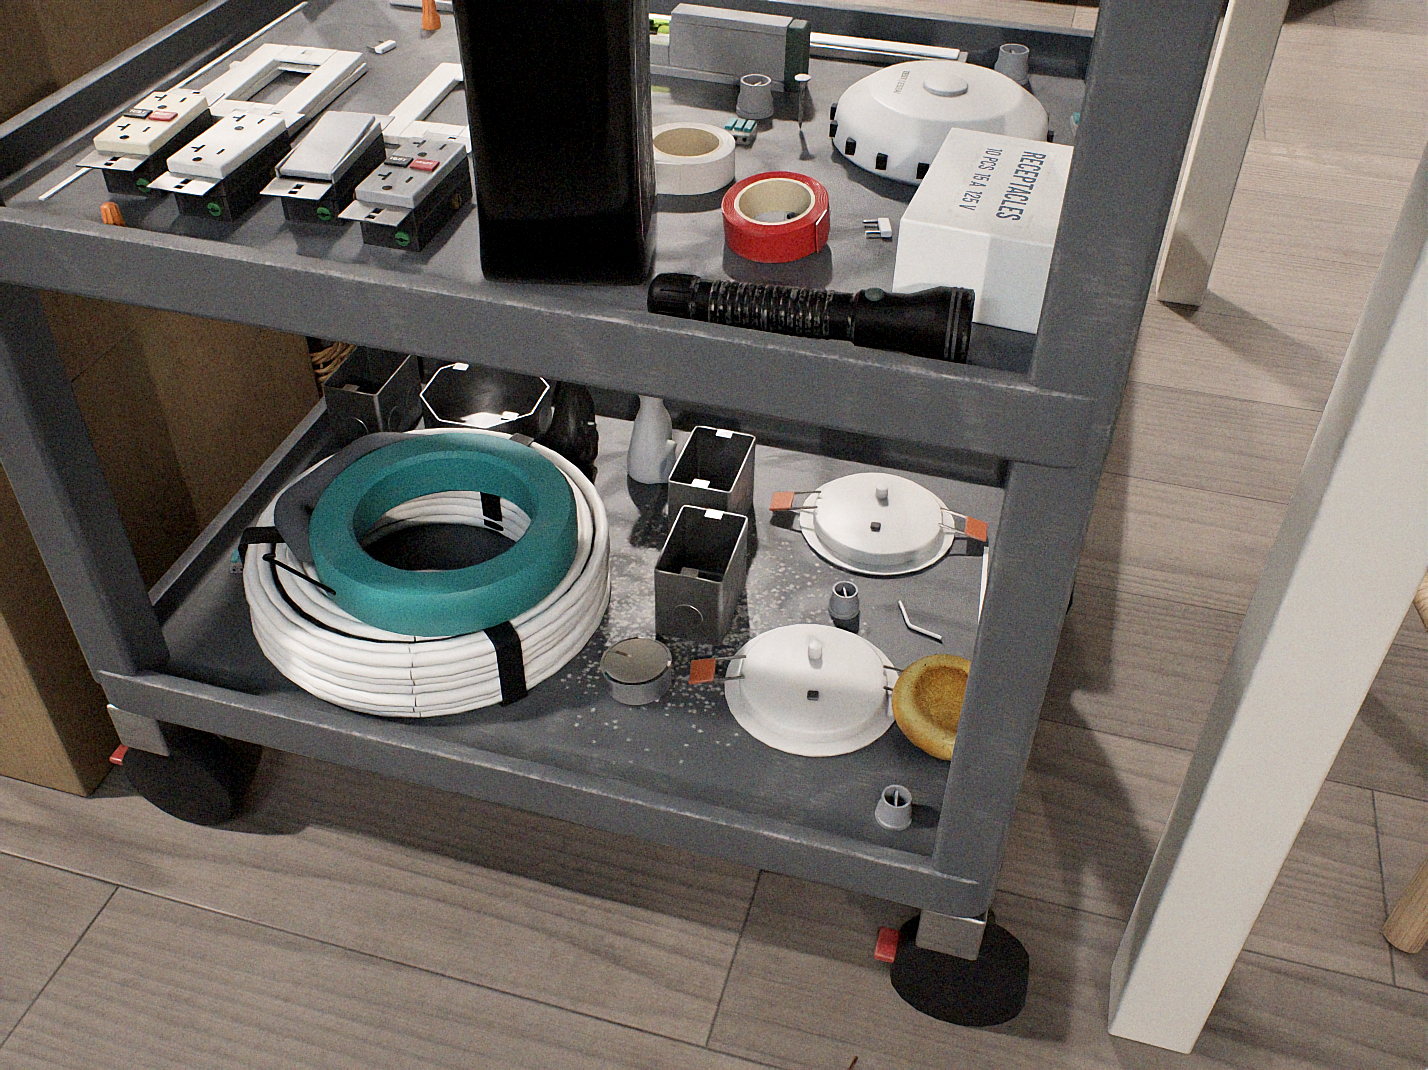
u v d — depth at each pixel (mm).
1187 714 1121
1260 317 1608
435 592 860
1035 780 1065
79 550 831
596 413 1183
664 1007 912
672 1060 883
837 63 894
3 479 886
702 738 899
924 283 642
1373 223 1795
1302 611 635
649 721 910
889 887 814
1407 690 1145
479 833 1019
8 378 746
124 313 966
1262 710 681
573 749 891
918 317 599
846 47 898
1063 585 630
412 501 1043
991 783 731
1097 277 527
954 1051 890
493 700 914
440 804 1040
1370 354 559
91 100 803
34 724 989
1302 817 721
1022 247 612
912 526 1049
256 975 926
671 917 965
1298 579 624
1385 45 2293
